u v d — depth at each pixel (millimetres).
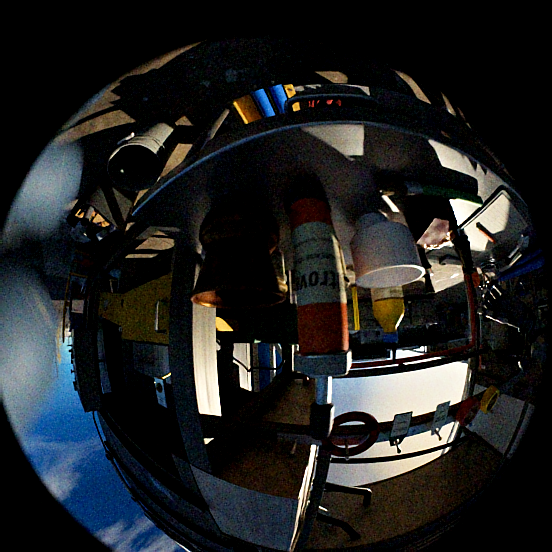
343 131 72
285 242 305
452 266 1686
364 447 327
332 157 108
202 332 391
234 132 144
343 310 148
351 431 399
